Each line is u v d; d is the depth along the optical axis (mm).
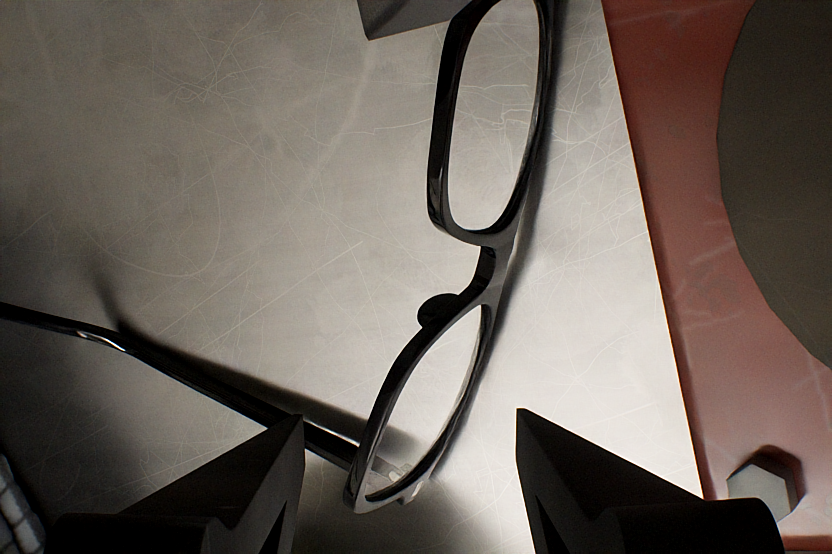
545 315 346
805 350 296
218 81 377
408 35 344
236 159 381
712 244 300
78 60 400
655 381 336
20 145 420
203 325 403
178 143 390
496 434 363
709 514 179
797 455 303
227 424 408
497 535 371
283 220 379
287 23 361
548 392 352
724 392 308
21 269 434
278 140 372
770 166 287
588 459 220
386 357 374
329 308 379
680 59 293
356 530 395
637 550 176
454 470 372
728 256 299
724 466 313
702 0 287
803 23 277
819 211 285
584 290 339
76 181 413
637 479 211
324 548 402
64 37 400
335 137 363
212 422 411
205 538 179
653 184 304
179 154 390
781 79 282
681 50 292
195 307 403
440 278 359
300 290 382
